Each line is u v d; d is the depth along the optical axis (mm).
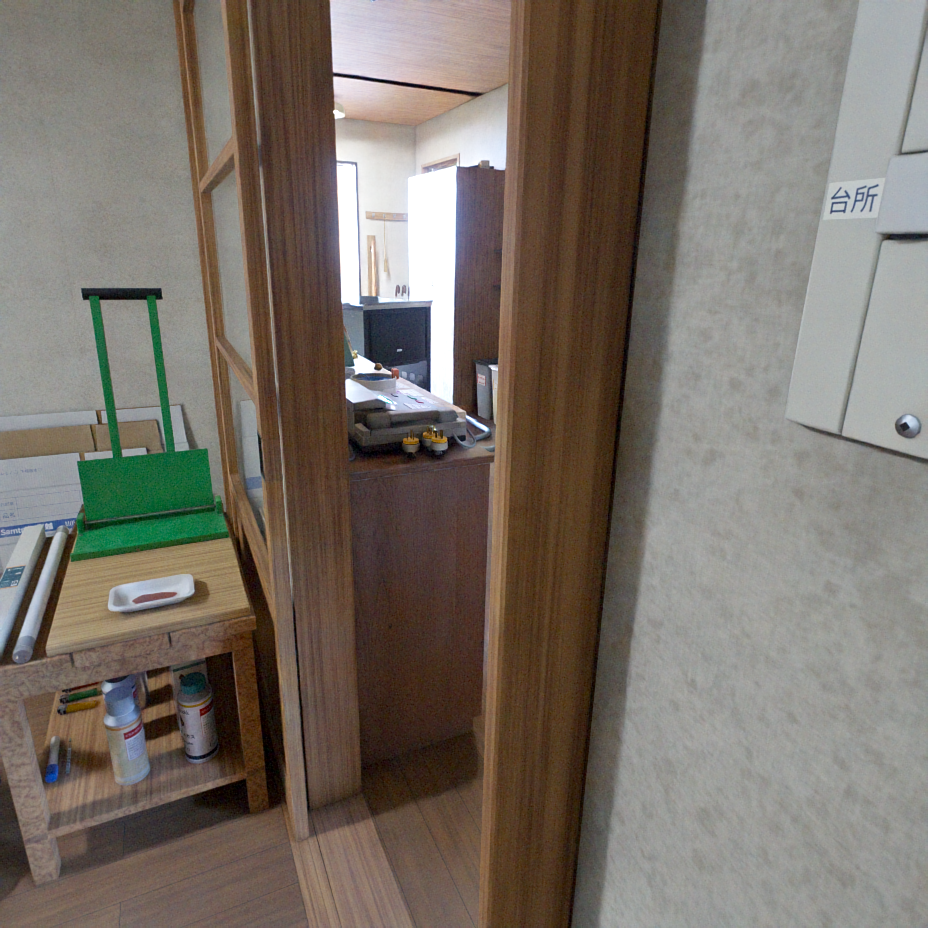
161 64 2283
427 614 1499
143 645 1185
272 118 1006
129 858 1312
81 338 2420
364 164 6316
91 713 1544
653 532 260
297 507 1211
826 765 198
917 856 175
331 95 1033
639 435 261
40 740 1620
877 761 183
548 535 271
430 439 1435
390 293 6807
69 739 1456
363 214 6450
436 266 5010
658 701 269
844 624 187
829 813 199
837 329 172
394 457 1410
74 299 2374
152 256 2443
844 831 195
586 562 286
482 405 4915
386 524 1381
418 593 1470
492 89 4935
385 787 1501
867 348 165
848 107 162
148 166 2354
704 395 227
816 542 193
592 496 276
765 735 219
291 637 1209
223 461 2066
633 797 294
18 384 2375
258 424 1094
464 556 1497
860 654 184
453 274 4739
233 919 1197
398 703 1538
